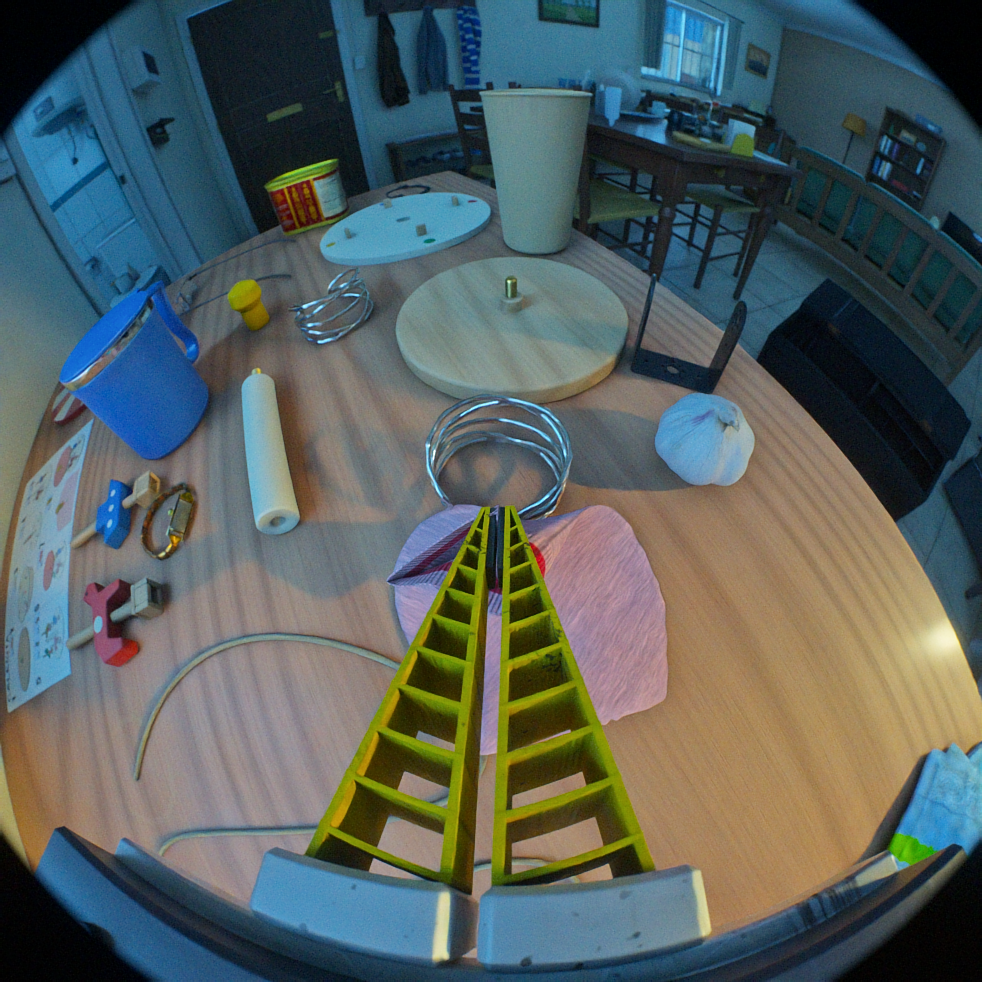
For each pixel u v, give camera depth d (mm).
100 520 181
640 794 116
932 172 1185
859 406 1038
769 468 189
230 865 93
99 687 134
